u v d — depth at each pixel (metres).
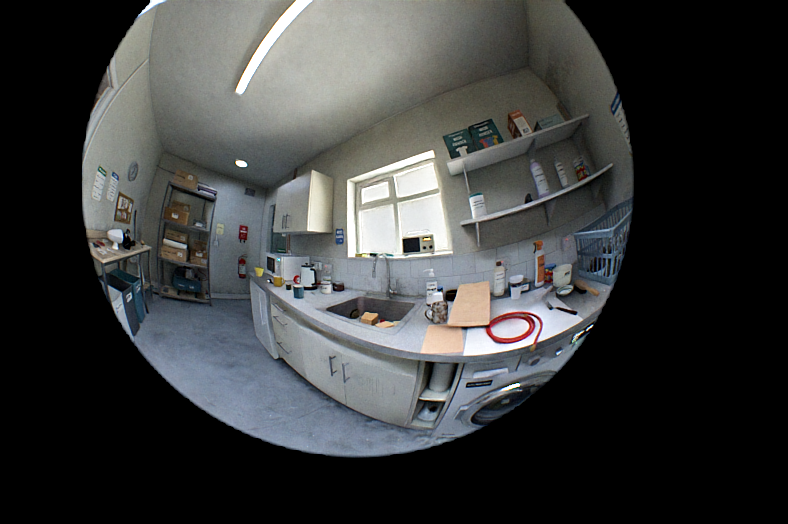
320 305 0.794
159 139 1.102
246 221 2.691
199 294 1.295
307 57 0.878
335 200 1.667
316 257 1.589
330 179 1.744
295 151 2.038
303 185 1.585
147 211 0.971
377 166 1.443
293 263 1.440
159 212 1.201
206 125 1.275
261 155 2.053
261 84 1.021
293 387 0.406
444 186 1.005
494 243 0.675
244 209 2.724
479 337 0.250
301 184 1.619
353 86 1.169
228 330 0.898
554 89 0.399
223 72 0.786
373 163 1.484
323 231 1.465
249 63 0.804
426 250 0.972
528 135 0.500
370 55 0.898
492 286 0.578
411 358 0.287
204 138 1.469
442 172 1.041
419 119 1.288
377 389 0.278
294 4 0.452
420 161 1.304
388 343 0.378
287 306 0.759
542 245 0.400
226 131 1.462
